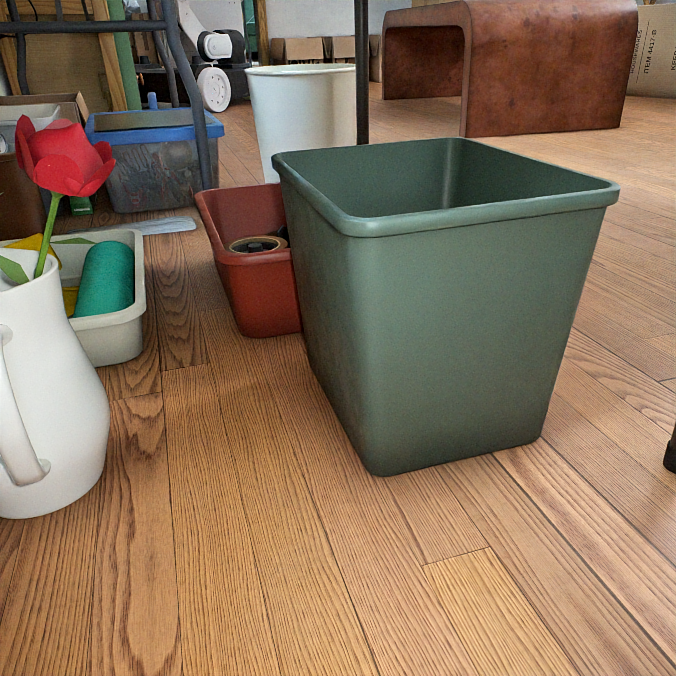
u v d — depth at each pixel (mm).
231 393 648
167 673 369
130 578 433
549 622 391
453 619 395
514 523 468
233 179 1597
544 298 468
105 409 507
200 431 588
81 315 710
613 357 692
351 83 1203
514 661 368
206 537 465
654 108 2502
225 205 1000
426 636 384
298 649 379
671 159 1621
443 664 368
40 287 432
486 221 409
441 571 429
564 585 416
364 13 986
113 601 416
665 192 1325
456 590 414
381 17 4399
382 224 387
